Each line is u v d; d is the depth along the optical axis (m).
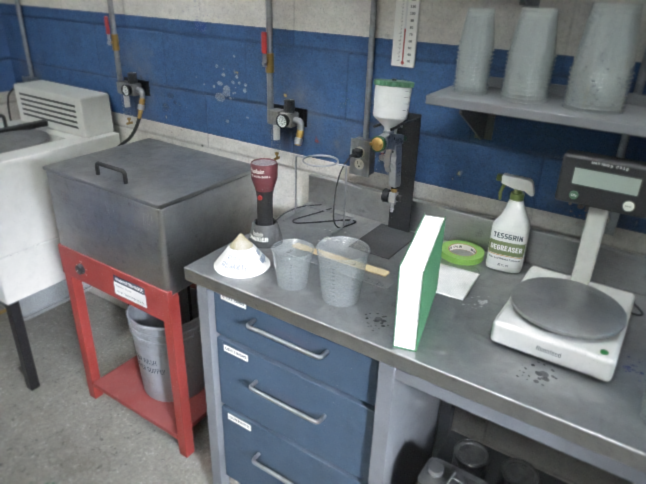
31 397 2.304
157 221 1.623
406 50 1.533
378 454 1.337
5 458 2.016
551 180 1.446
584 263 1.278
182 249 1.722
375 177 1.747
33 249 2.158
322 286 1.389
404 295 1.107
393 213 1.687
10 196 2.026
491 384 1.071
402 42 1.531
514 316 1.176
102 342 2.653
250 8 1.787
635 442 0.945
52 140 2.318
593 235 1.245
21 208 2.073
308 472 1.561
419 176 1.659
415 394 1.549
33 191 2.095
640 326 1.264
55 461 2.010
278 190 1.999
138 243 1.718
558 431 0.999
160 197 1.645
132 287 1.819
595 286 1.300
